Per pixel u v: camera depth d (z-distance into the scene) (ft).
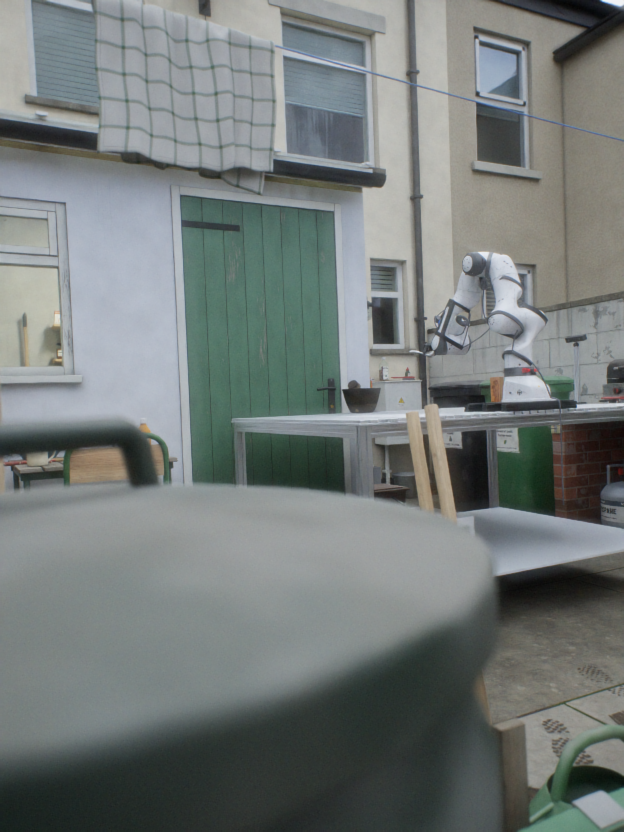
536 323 8.889
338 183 12.132
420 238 21.399
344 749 0.574
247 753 0.516
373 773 0.663
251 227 11.699
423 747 0.736
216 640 0.598
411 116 21.392
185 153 4.675
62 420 1.121
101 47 4.395
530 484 15.220
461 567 0.861
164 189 11.020
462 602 0.748
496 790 0.882
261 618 0.645
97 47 4.386
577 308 16.398
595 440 14.555
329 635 0.625
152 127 4.545
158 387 10.963
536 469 15.246
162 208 11.004
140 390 10.831
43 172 10.196
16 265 10.193
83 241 10.447
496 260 9.131
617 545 9.749
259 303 11.763
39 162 10.172
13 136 9.519
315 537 0.910
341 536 0.928
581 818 2.618
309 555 0.827
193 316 11.225
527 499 15.275
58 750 0.463
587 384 16.223
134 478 1.249
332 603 0.692
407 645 0.640
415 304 21.636
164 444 8.269
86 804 0.463
